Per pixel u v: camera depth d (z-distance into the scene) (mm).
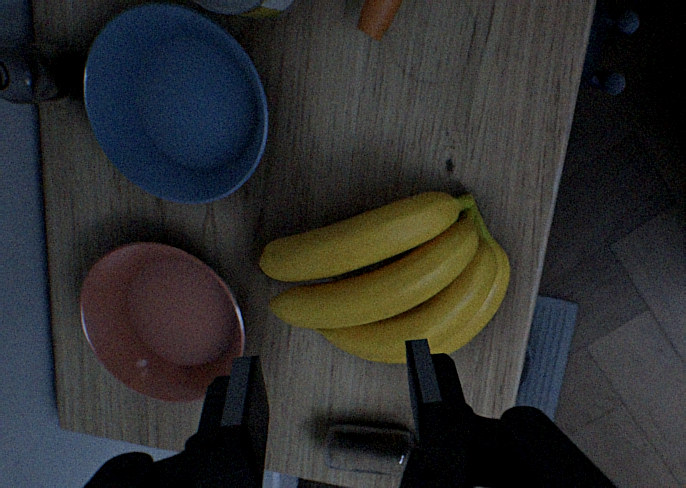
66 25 551
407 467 165
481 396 637
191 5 539
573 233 1330
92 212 603
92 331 604
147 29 527
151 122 567
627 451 1484
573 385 1440
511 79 541
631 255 1337
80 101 571
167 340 634
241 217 595
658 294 1360
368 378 639
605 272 1352
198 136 568
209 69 549
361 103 555
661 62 1215
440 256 513
